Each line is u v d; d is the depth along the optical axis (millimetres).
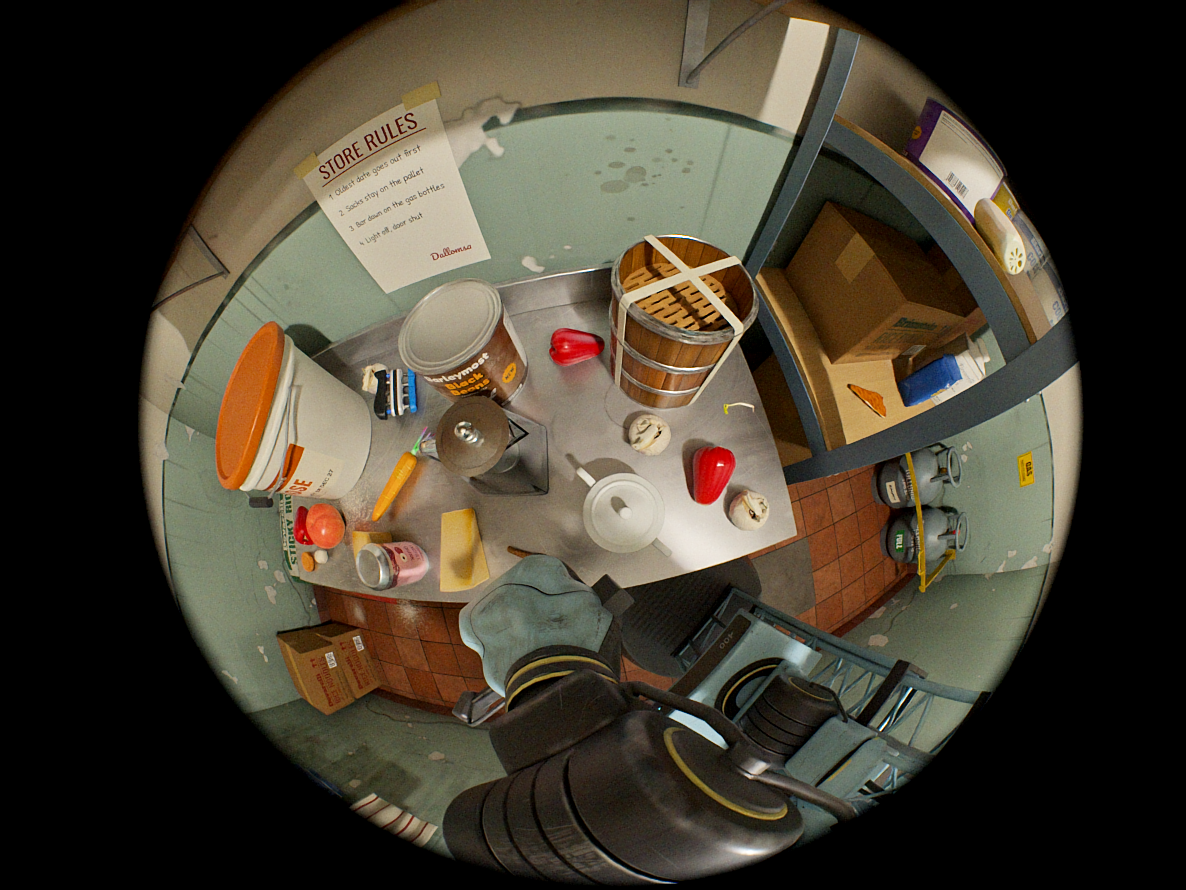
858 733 86
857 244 269
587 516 327
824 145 211
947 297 249
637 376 367
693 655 753
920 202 103
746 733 195
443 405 441
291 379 223
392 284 367
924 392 327
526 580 153
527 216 339
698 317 317
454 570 321
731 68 127
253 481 169
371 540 312
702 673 342
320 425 288
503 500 395
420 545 367
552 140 232
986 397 98
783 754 135
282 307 269
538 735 60
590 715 65
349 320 394
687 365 306
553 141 234
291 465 235
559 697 75
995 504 431
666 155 272
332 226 212
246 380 182
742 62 114
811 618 1028
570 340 412
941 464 803
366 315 405
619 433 429
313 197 151
